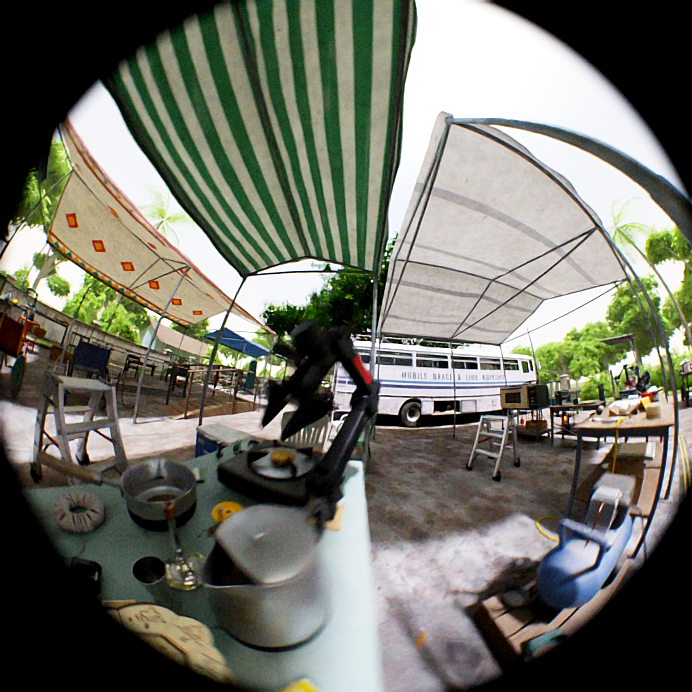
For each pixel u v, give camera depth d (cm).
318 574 5.8
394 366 457.4
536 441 138.5
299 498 23.5
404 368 453.7
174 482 14.1
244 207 89.1
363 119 33.7
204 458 31.0
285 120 35.3
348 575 8.9
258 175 70.9
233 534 6.4
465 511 65.1
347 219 105.7
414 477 134.7
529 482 64.6
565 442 91.9
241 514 9.7
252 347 886.4
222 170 52.0
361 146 49.5
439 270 215.9
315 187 83.5
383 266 527.9
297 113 30.9
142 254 151.0
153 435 77.4
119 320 226.1
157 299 279.7
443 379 436.8
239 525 7.9
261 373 1513.1
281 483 26.9
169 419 129.1
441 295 246.6
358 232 118.6
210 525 10.9
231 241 119.1
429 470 147.4
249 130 36.0
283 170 77.5
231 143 38.1
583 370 375.6
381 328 335.0
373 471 153.1
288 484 27.2
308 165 66.6
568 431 95.3
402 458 191.5
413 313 292.0
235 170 57.6
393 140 42.5
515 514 40.0
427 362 683.9
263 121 34.8
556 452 84.1
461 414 580.6
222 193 68.1
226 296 239.1
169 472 14.4
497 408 387.9
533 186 38.1
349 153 54.6
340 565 10.9
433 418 541.4
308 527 10.9
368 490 113.0
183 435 113.8
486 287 218.9
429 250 173.6
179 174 36.7
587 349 398.3
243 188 73.8
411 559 35.2
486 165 45.4
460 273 211.8
